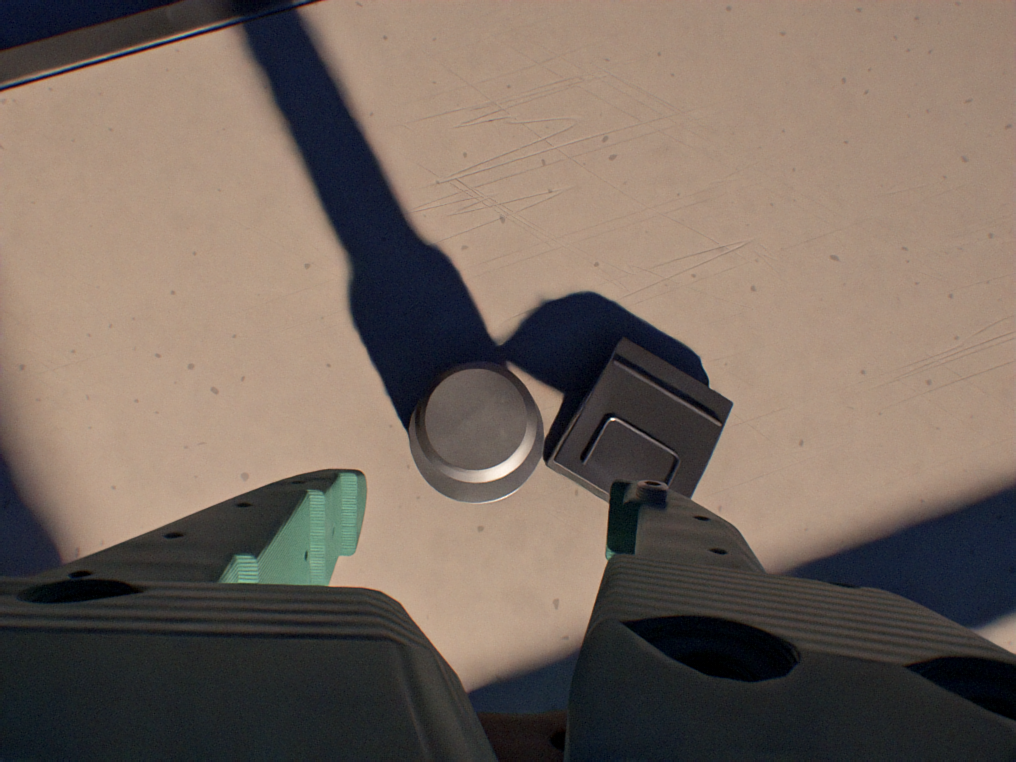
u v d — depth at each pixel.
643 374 0.172
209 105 0.186
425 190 0.186
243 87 0.187
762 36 0.196
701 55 0.194
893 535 0.179
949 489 0.181
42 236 0.179
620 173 0.189
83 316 0.177
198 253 0.180
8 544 0.169
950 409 0.184
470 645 0.171
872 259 0.189
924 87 0.196
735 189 0.190
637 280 0.185
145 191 0.182
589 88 0.192
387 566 0.172
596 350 0.182
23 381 0.174
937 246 0.190
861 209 0.190
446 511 0.175
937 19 0.199
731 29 0.196
